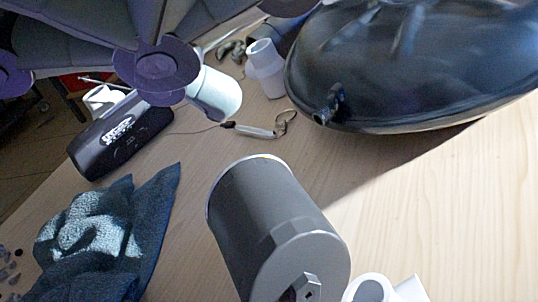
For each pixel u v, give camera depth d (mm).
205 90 172
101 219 490
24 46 103
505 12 438
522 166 390
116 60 106
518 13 433
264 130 564
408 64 432
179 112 715
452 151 434
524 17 427
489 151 417
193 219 491
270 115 608
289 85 544
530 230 340
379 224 395
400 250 366
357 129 435
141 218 495
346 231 402
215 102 174
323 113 441
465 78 407
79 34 103
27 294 419
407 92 420
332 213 425
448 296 322
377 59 457
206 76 174
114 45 103
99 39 101
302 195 369
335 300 340
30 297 417
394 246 371
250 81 713
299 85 519
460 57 416
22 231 597
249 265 316
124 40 102
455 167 416
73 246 478
